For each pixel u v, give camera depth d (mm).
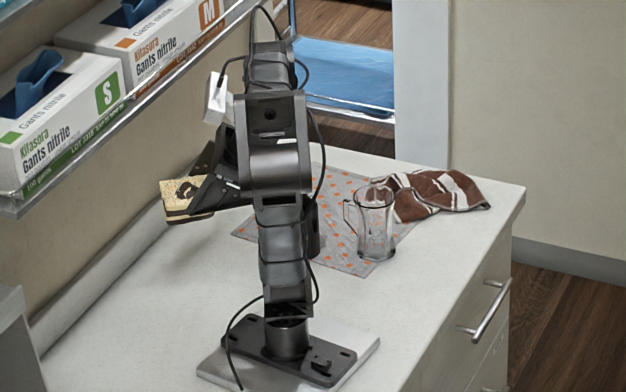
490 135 3413
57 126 1635
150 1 1866
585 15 3127
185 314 2002
